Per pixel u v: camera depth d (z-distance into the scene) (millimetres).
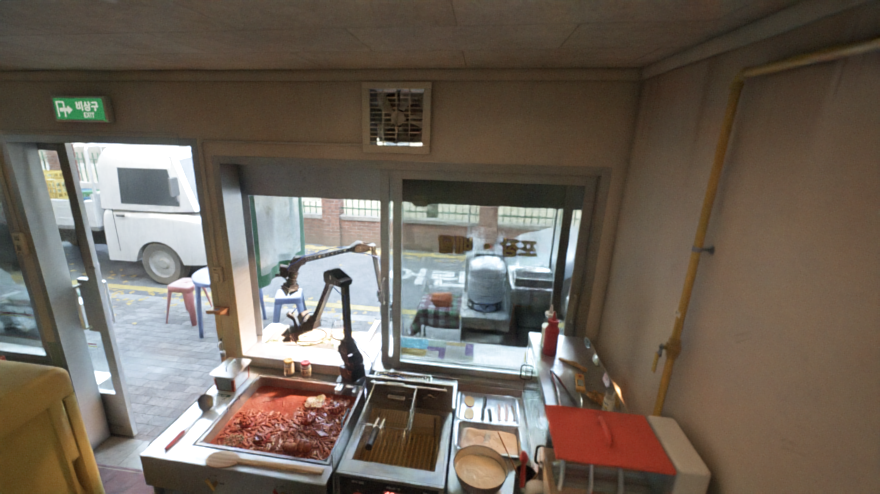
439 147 1779
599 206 1740
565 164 1715
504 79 1643
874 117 635
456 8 868
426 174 1859
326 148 1864
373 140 1888
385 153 1826
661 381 1171
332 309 5026
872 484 600
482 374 2122
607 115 1633
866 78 653
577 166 1707
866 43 607
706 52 1107
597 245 1791
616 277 1722
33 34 1191
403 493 1517
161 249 5519
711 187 994
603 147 1671
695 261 1050
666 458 984
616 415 1133
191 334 4350
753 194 902
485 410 1975
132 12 945
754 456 844
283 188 2170
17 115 2079
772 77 867
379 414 1900
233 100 1869
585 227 1812
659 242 1344
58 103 1974
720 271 1003
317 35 1135
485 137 1735
